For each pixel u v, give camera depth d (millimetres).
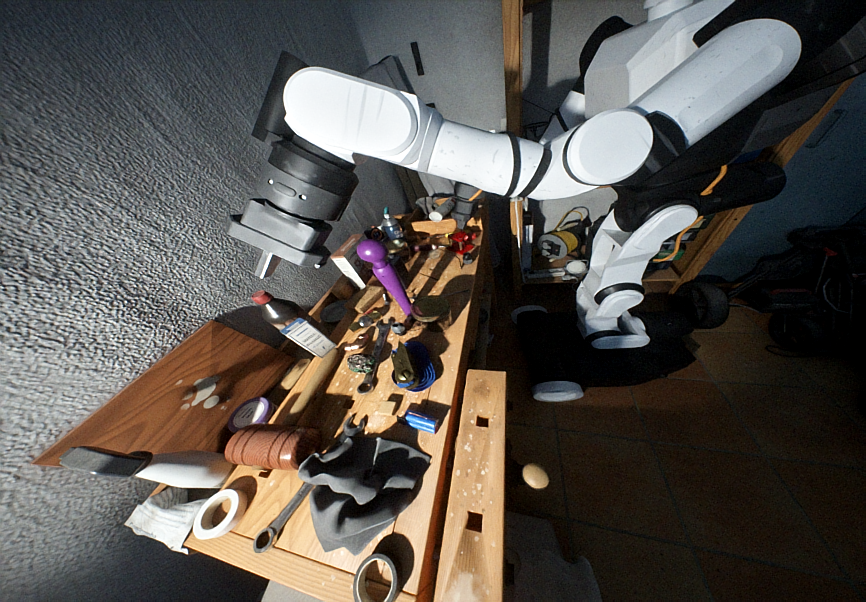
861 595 637
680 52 335
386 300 714
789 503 778
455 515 328
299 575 311
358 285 836
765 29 224
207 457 405
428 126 235
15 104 334
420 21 1050
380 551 311
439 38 1081
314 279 826
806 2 216
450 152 256
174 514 378
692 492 836
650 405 1064
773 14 224
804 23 219
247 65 631
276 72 231
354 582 286
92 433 376
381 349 575
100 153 402
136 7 446
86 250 388
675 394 1079
